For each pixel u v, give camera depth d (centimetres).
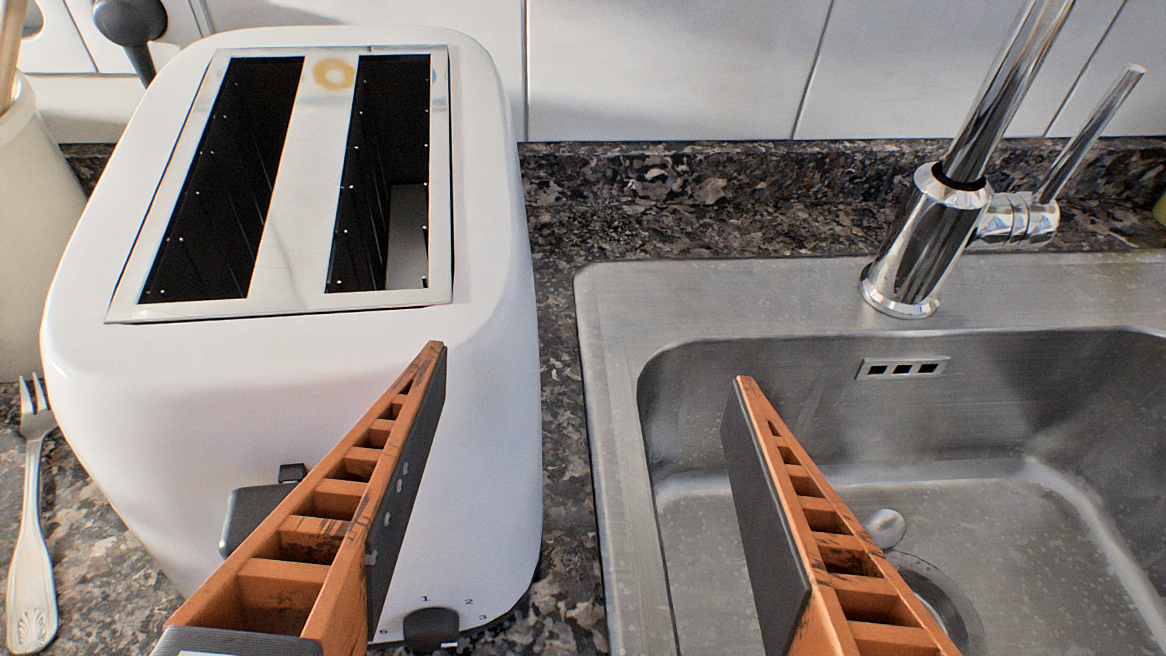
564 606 36.0
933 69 51.8
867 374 51.6
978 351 50.8
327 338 22.0
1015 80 38.6
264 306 22.7
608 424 43.0
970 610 52.9
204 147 28.9
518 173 30.0
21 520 36.9
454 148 28.9
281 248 24.5
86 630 34.4
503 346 23.1
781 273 52.5
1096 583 54.7
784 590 13.6
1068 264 54.3
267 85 34.1
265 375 21.1
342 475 14.2
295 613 11.6
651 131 53.8
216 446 21.7
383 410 15.7
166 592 35.7
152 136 28.7
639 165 54.5
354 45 34.1
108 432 21.3
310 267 23.9
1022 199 46.3
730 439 18.6
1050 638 51.9
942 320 49.9
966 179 43.2
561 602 36.1
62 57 45.8
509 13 46.6
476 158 28.5
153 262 23.9
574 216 56.3
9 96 36.0
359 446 14.7
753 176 56.0
